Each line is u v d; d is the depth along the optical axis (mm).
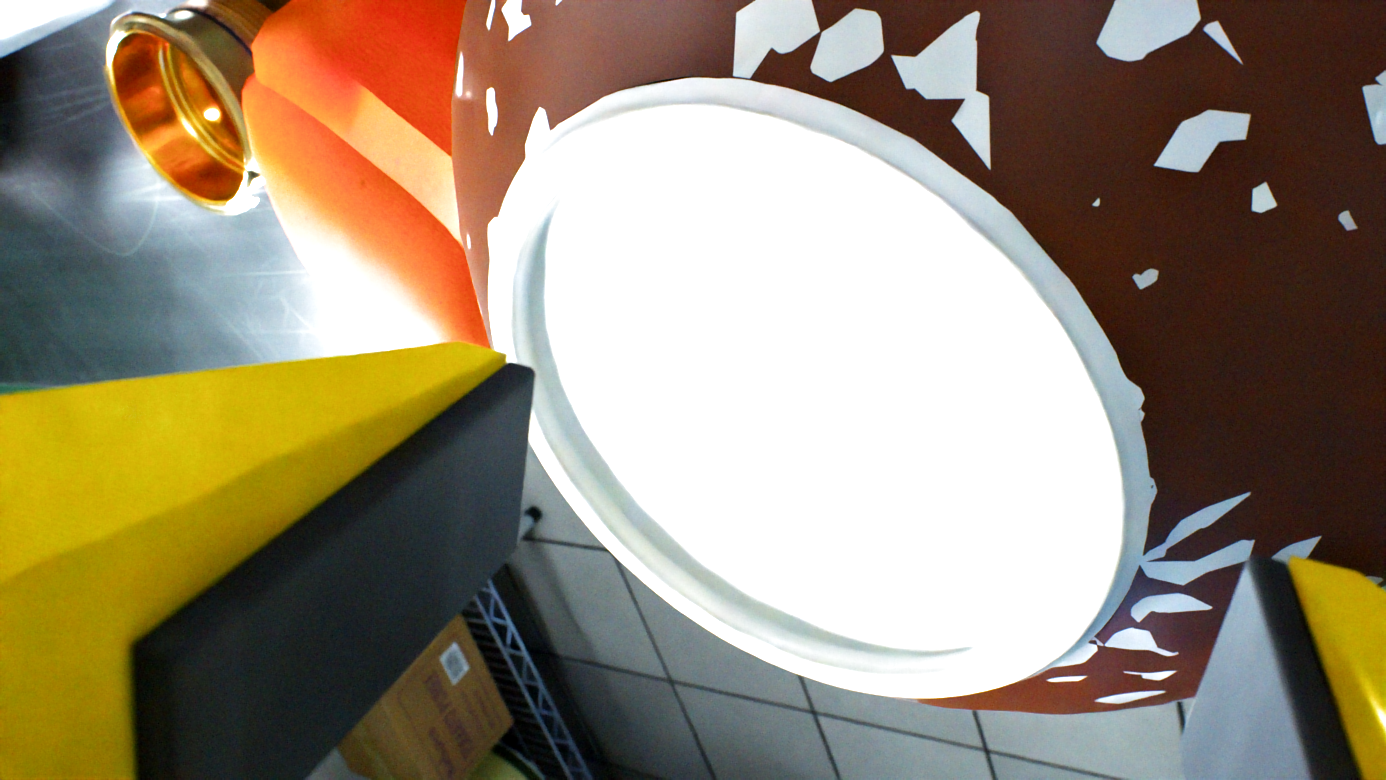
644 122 103
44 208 439
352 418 56
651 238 114
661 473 133
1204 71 89
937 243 97
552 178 113
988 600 117
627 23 105
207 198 324
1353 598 58
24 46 384
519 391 69
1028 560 111
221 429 51
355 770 2137
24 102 404
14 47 388
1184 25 89
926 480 112
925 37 92
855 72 94
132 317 450
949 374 104
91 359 490
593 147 108
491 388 67
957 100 91
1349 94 89
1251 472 99
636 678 2204
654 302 118
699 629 2007
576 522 2025
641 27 104
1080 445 97
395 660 61
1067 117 90
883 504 117
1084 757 1676
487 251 128
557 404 136
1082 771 1697
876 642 129
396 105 206
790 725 2022
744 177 104
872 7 93
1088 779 1697
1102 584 104
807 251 105
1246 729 56
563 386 133
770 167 102
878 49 93
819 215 102
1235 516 101
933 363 104
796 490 123
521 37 118
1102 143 90
